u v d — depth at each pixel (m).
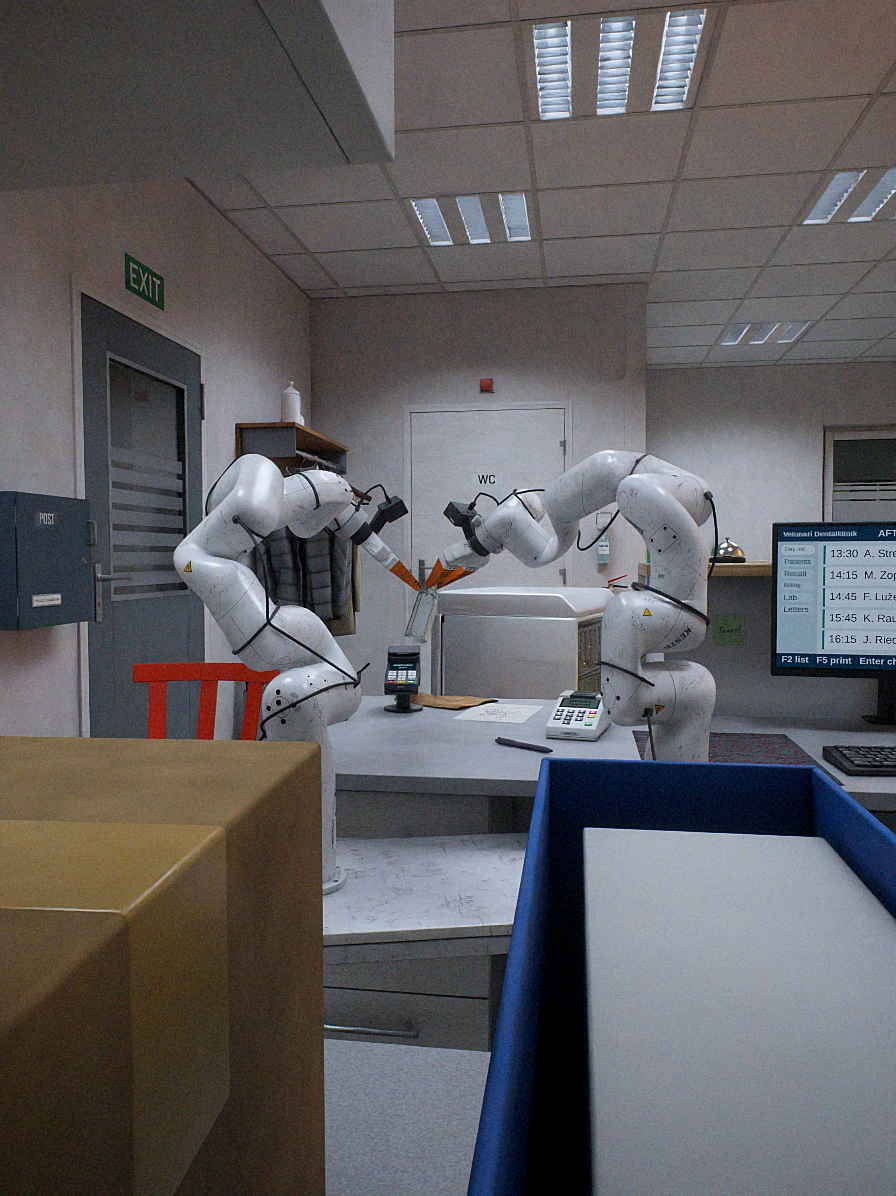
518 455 5.194
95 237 2.970
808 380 7.224
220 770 0.234
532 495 1.705
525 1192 0.130
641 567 2.134
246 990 0.199
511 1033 0.105
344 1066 0.372
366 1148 0.321
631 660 1.259
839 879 0.186
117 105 0.198
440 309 5.237
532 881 0.154
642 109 3.096
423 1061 0.376
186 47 0.176
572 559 5.184
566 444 5.148
